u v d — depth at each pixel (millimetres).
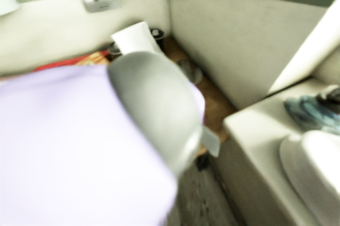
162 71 67
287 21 133
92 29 424
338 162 93
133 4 425
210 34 271
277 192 109
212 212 418
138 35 354
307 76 209
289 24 132
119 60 80
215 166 479
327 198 86
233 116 165
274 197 112
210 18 256
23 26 354
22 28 356
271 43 155
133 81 60
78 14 385
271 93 189
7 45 366
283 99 178
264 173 119
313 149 99
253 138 143
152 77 62
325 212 90
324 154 96
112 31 452
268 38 156
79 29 410
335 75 181
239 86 231
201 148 207
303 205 102
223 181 445
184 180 486
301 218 97
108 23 431
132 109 50
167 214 423
